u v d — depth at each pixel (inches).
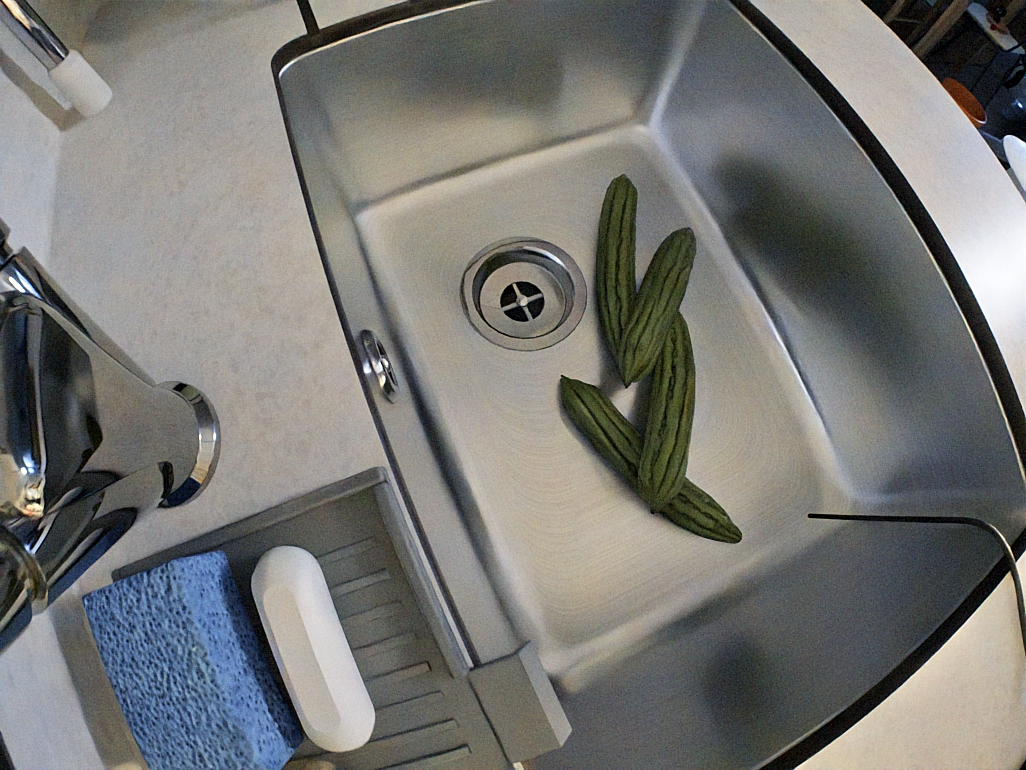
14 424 2.85
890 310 9.36
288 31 8.27
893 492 10.95
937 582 6.92
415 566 5.46
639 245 15.38
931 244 7.39
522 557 13.17
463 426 14.03
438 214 15.68
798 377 13.87
